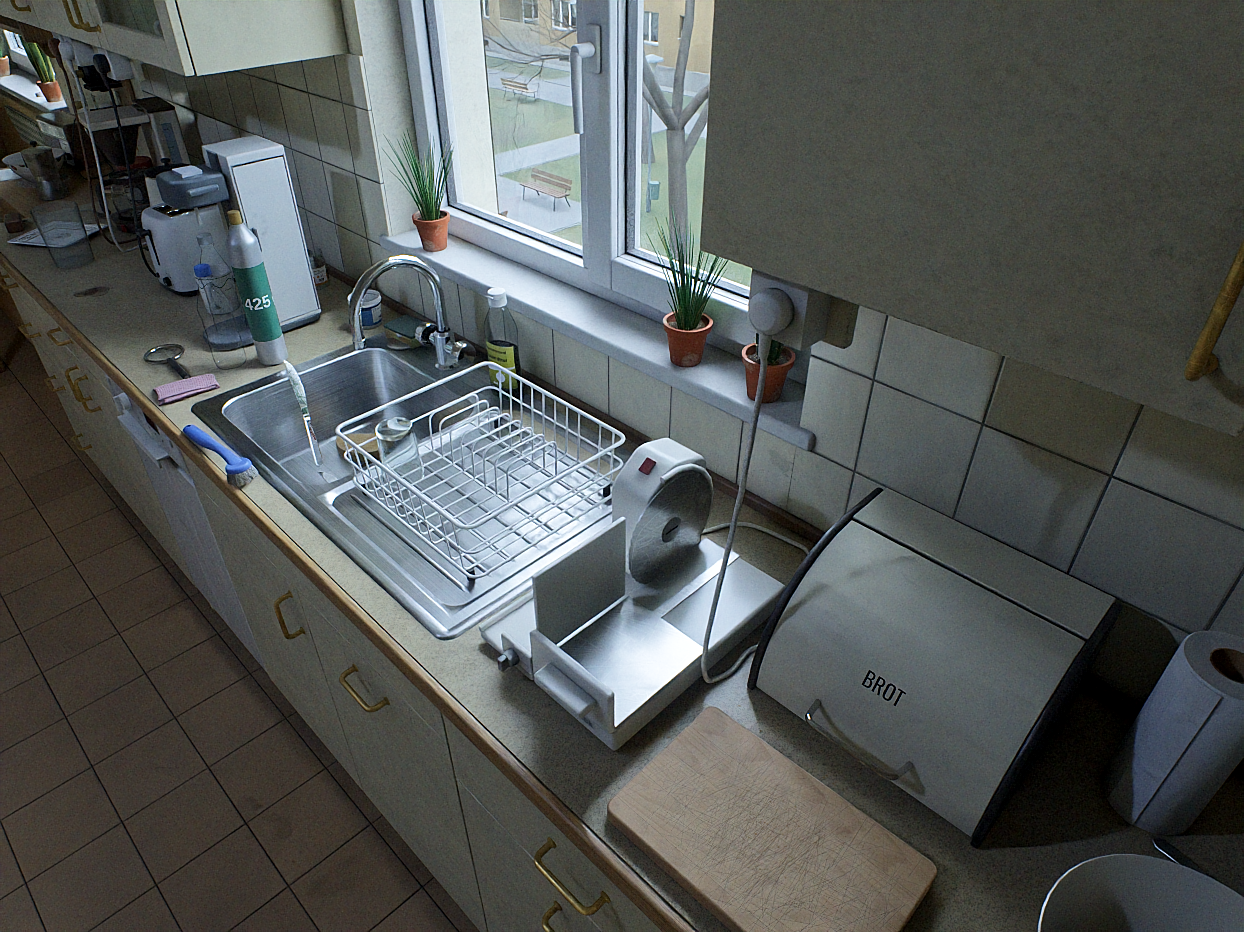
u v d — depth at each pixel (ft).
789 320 2.462
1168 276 1.631
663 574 3.738
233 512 4.982
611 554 3.352
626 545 3.739
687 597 3.615
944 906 2.667
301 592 4.594
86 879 5.674
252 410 5.374
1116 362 1.773
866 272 2.119
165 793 6.222
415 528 4.244
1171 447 2.760
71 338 6.633
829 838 2.786
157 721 6.756
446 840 4.662
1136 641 3.150
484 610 3.736
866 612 3.070
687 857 2.734
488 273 5.422
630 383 4.704
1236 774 3.027
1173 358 1.688
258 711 6.841
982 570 3.092
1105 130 1.601
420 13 5.255
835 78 1.953
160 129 7.403
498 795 3.577
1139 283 1.674
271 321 5.443
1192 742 2.591
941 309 2.014
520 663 3.396
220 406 5.180
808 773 2.991
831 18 1.897
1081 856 2.799
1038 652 2.805
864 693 3.011
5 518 8.896
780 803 2.893
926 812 2.938
